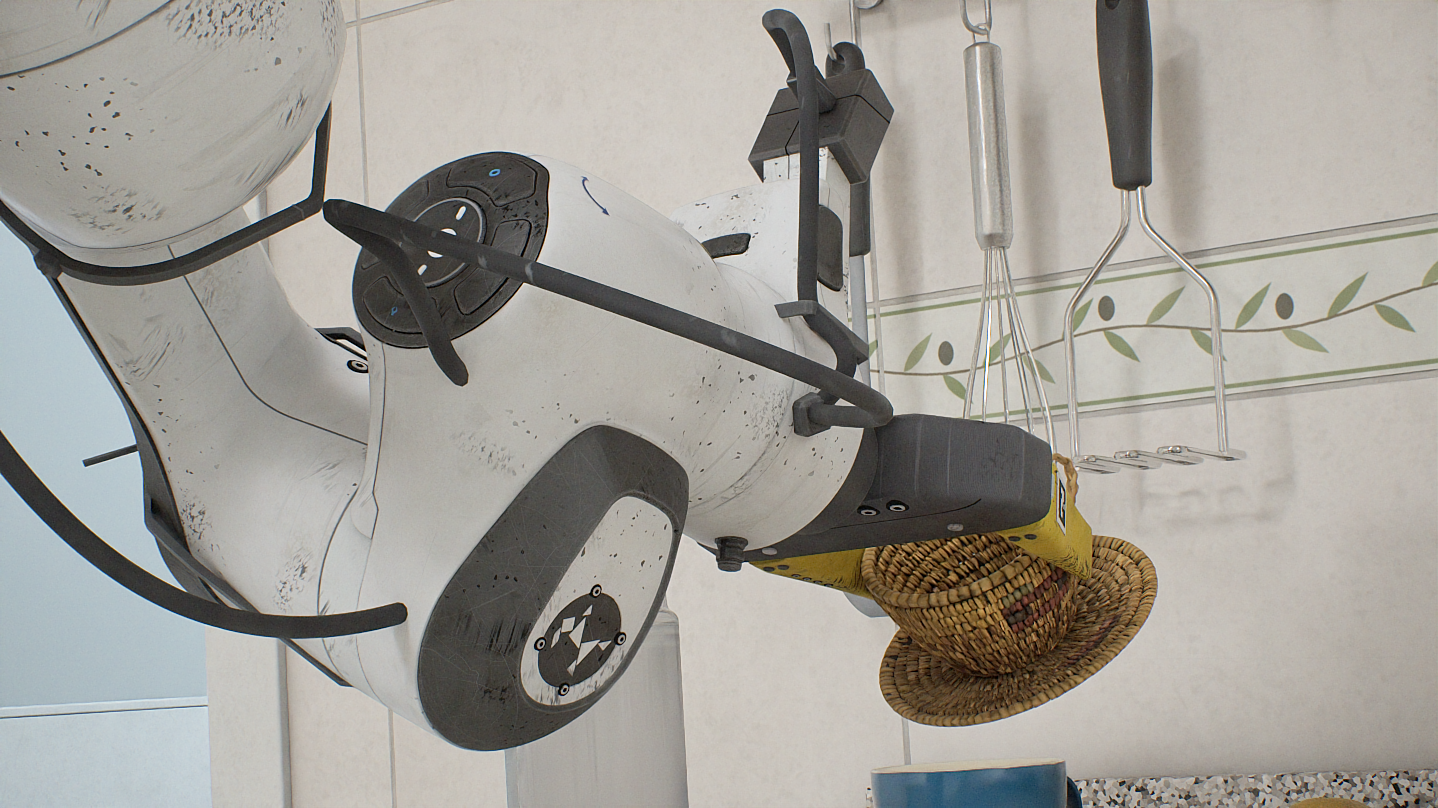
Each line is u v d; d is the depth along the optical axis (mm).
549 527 768
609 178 1638
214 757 1799
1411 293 1329
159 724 2821
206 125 631
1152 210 1417
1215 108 1398
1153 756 1399
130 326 783
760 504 854
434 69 1729
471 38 1711
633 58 1632
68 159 628
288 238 1800
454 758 1686
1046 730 1437
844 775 1512
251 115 638
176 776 2832
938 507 910
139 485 2859
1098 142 1438
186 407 815
